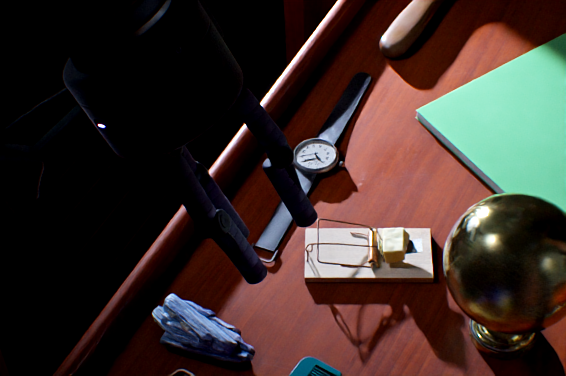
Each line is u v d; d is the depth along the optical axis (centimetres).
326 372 85.5
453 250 79.1
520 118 100.6
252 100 63.8
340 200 96.5
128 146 60.6
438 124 100.4
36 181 62.4
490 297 77.0
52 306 166.3
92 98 59.0
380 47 107.3
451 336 87.2
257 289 90.7
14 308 166.2
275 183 66.6
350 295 90.0
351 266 91.1
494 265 76.4
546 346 86.4
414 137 100.9
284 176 66.2
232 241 64.3
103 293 168.5
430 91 104.7
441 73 106.2
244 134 98.3
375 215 95.3
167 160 61.2
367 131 101.6
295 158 98.4
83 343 84.8
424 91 104.7
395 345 86.9
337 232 93.4
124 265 193.6
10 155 62.0
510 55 107.5
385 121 102.3
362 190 97.1
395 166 98.8
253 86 221.1
